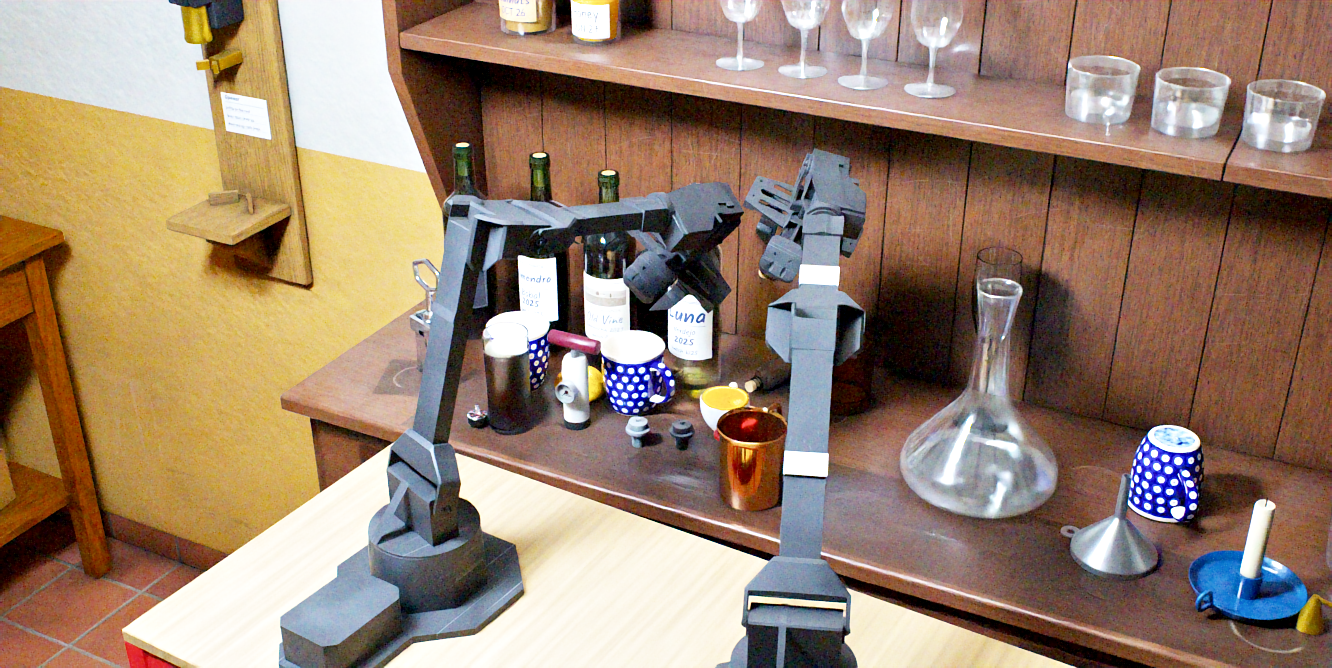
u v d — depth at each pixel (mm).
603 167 2193
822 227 1618
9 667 2891
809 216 1638
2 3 2696
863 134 1973
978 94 1786
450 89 2167
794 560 1380
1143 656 1578
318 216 2556
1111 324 1926
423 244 2470
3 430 3301
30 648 2942
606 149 2179
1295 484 1853
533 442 1940
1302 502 1817
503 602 1599
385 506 1634
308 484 2884
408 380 2088
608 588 1636
